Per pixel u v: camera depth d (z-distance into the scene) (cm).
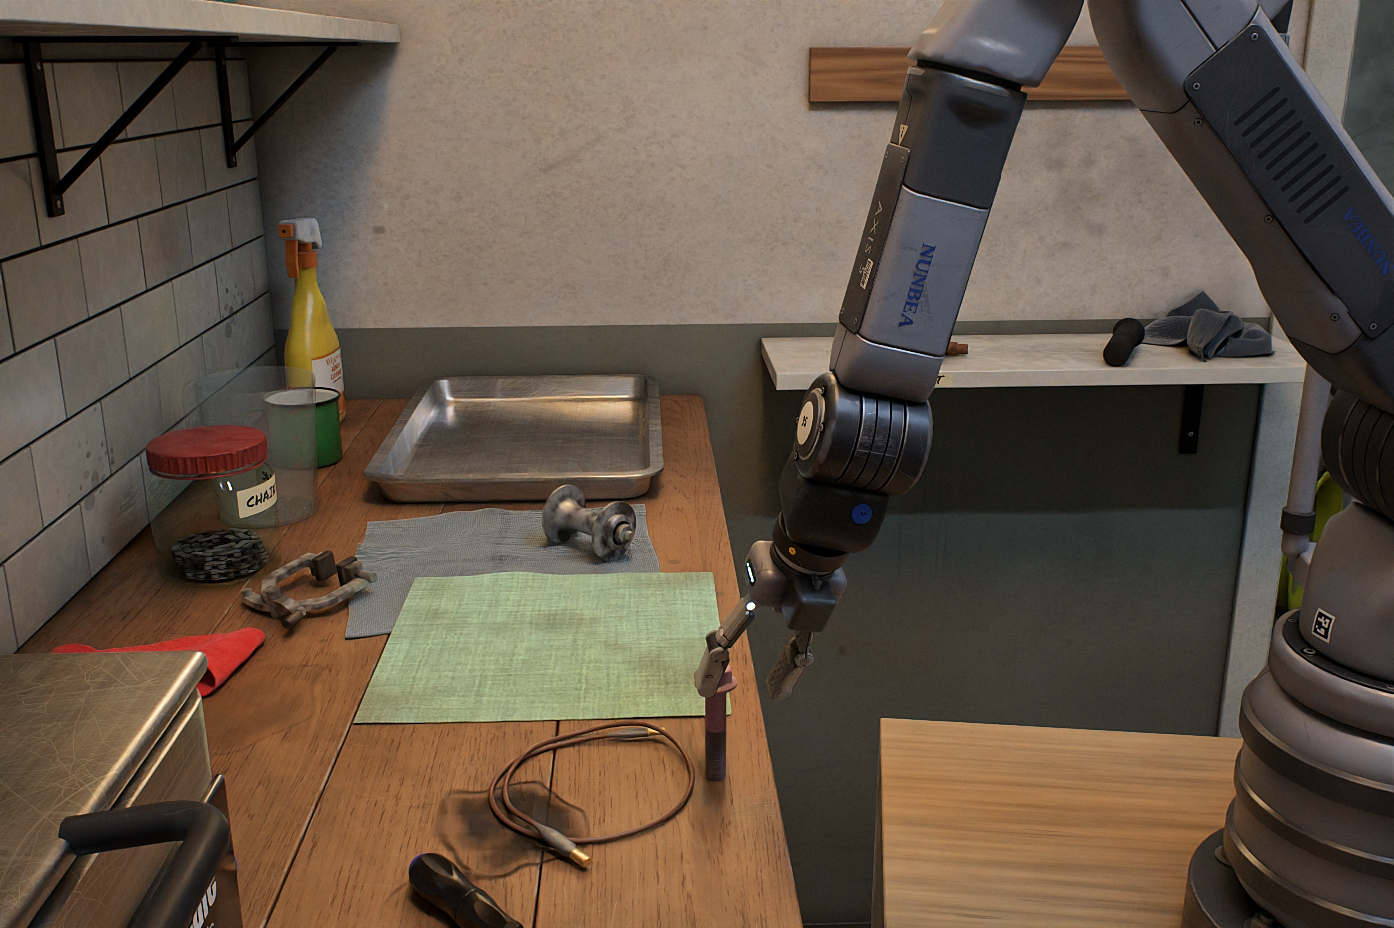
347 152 175.2
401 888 76.1
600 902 74.7
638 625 110.1
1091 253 183.1
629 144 176.3
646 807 84.1
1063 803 101.0
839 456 67.9
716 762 86.7
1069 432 190.8
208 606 115.3
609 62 173.0
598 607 113.8
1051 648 201.1
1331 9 173.2
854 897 213.3
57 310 114.1
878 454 68.1
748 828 81.8
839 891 212.8
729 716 95.7
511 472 150.6
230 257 162.6
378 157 175.5
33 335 109.5
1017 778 104.5
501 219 178.6
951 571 196.7
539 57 172.5
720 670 80.7
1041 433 190.7
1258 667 202.0
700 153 177.0
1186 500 194.7
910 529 194.4
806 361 170.3
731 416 188.1
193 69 150.1
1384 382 67.6
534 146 175.9
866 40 173.4
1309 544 99.6
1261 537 195.5
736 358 185.6
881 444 68.0
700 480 148.7
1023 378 165.3
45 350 111.8
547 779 87.5
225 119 160.2
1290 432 190.7
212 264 155.8
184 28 89.1
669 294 182.6
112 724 38.7
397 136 174.8
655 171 177.5
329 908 74.3
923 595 197.7
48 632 110.2
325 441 153.2
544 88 173.7
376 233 178.5
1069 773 105.2
